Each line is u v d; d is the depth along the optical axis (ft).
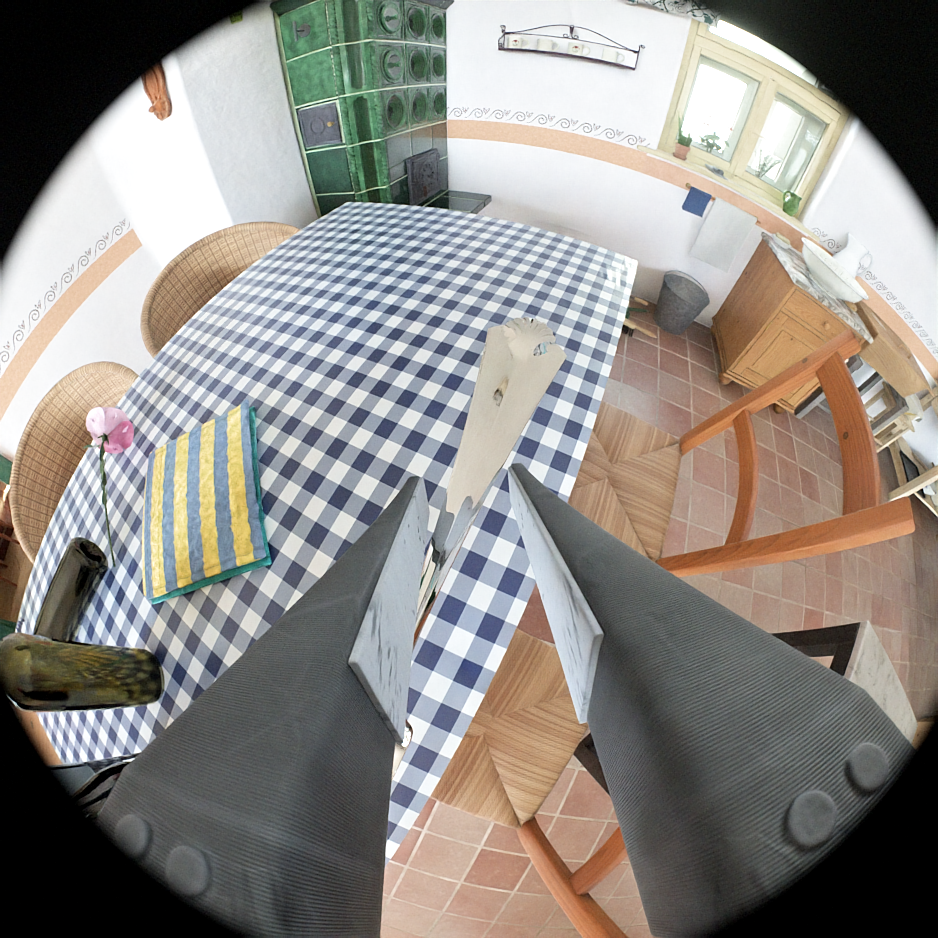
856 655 0.731
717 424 2.106
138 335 3.562
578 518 0.190
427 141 3.667
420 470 1.209
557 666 1.816
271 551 1.053
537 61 2.434
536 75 2.670
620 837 0.870
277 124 2.199
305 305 1.646
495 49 2.359
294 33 1.114
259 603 0.969
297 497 1.146
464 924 1.487
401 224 2.111
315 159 2.971
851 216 2.056
